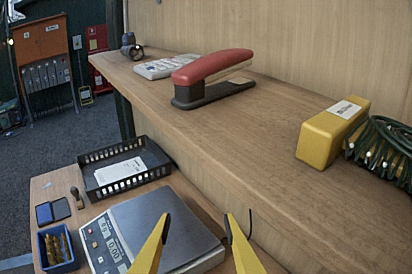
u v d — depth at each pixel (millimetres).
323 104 287
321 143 152
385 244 89
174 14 625
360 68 256
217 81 374
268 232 529
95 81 4333
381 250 87
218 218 679
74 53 3971
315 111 266
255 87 346
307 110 268
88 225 564
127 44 729
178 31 633
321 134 151
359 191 136
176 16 619
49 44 3058
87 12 3784
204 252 470
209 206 727
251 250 104
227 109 270
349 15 242
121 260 458
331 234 107
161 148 1018
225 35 476
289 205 134
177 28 633
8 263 1033
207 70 267
